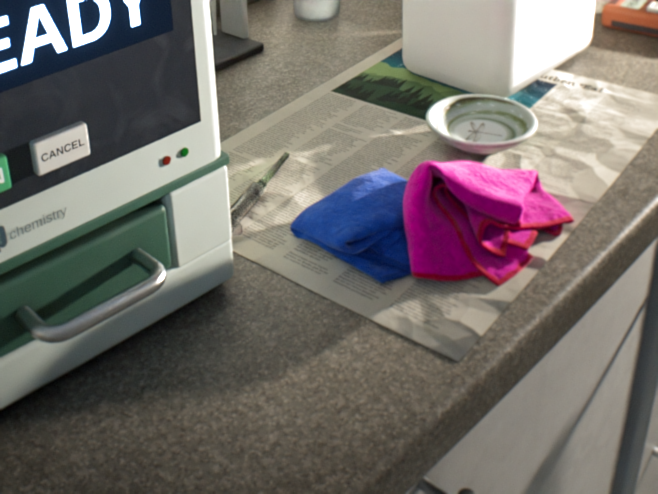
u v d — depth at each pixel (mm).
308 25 1051
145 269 508
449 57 836
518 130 742
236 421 477
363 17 1062
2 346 473
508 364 510
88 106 478
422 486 521
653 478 914
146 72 499
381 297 568
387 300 565
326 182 712
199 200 550
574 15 858
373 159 740
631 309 731
